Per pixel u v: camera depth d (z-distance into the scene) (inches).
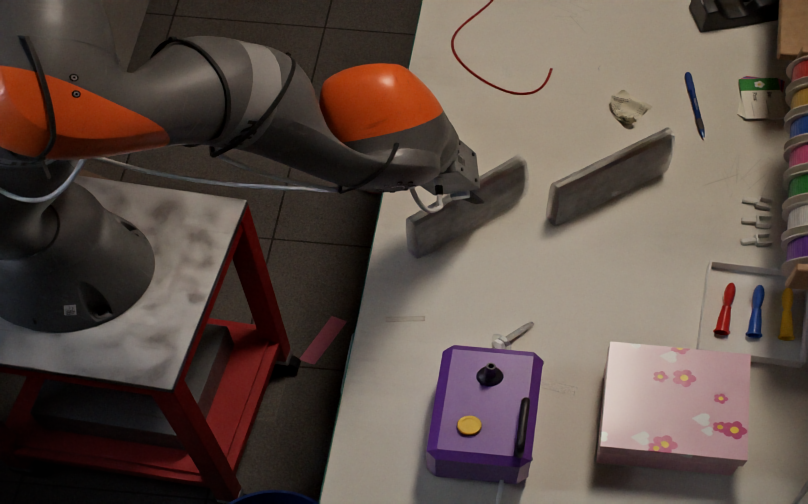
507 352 68.45
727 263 74.82
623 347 69.33
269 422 108.31
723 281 75.14
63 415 95.51
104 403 95.94
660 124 80.89
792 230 65.99
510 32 84.63
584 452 70.16
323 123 58.09
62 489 105.61
